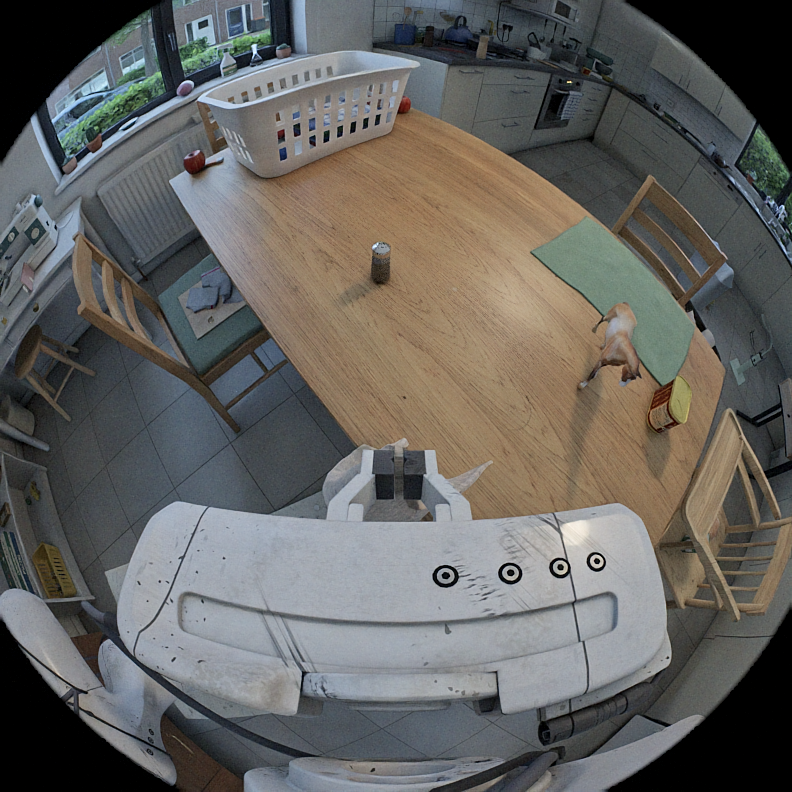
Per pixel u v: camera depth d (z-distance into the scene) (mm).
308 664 68
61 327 1214
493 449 518
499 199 746
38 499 920
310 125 738
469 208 721
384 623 82
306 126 640
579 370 578
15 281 572
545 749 720
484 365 570
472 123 1529
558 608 82
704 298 1548
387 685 55
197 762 414
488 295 625
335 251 647
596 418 545
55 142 501
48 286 699
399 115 922
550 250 684
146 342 624
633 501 490
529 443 524
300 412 1299
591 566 90
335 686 57
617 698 53
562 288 648
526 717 834
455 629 80
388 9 906
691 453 526
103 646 180
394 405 537
